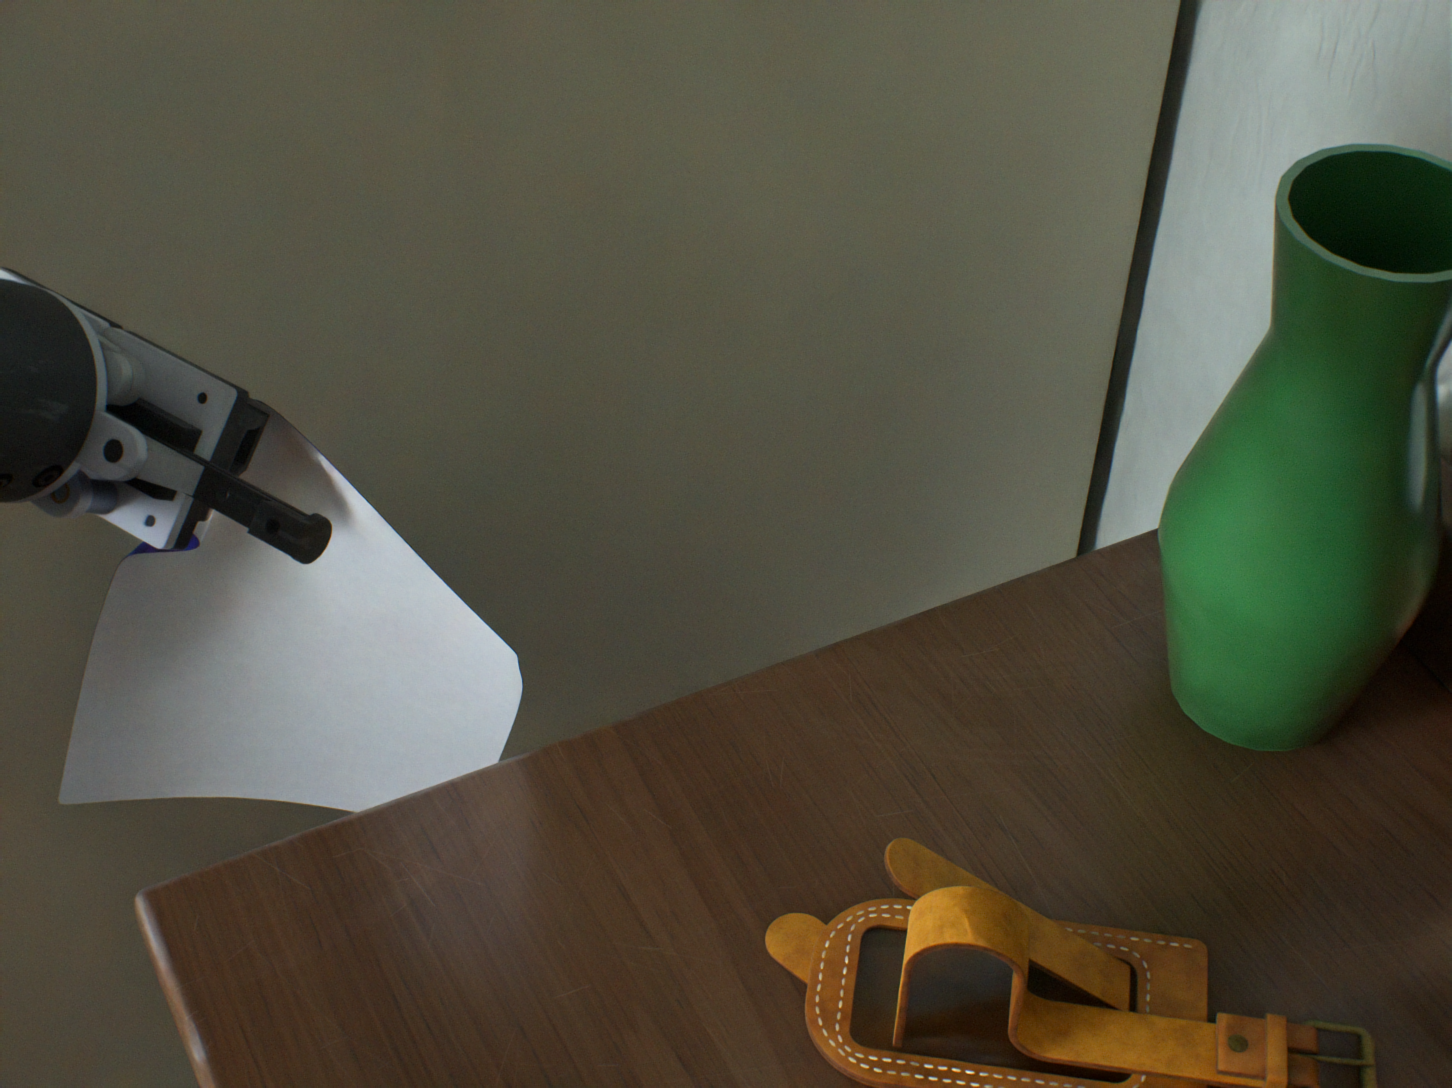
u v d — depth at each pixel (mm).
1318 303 642
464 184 777
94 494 596
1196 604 723
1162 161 938
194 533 682
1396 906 722
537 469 883
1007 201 903
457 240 791
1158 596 815
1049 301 955
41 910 921
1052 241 931
